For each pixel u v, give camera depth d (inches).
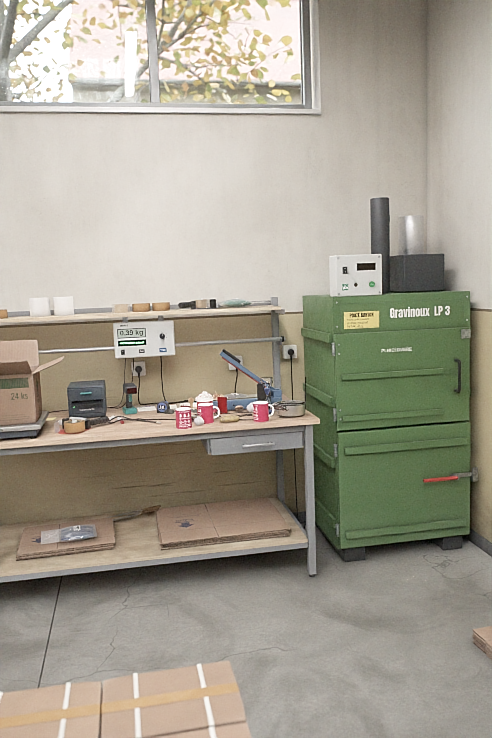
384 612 124.92
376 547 155.08
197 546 137.95
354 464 143.39
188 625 122.93
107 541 139.02
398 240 157.88
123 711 74.44
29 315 150.71
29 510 158.88
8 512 158.01
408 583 136.32
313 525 139.14
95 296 155.49
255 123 157.38
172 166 155.05
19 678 108.19
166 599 133.43
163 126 153.55
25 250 151.31
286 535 141.31
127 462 161.85
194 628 121.77
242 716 72.86
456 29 148.48
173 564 150.00
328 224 163.77
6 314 143.23
